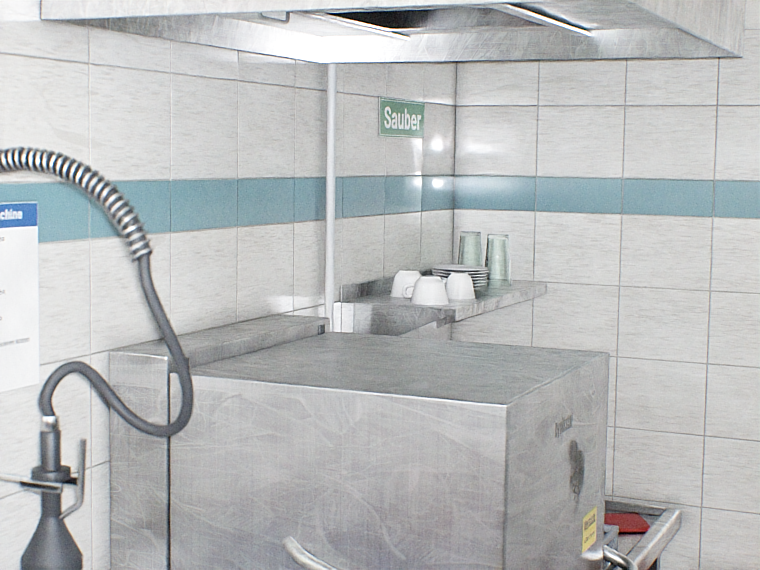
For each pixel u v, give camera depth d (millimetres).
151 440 2301
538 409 2178
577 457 2420
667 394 3634
